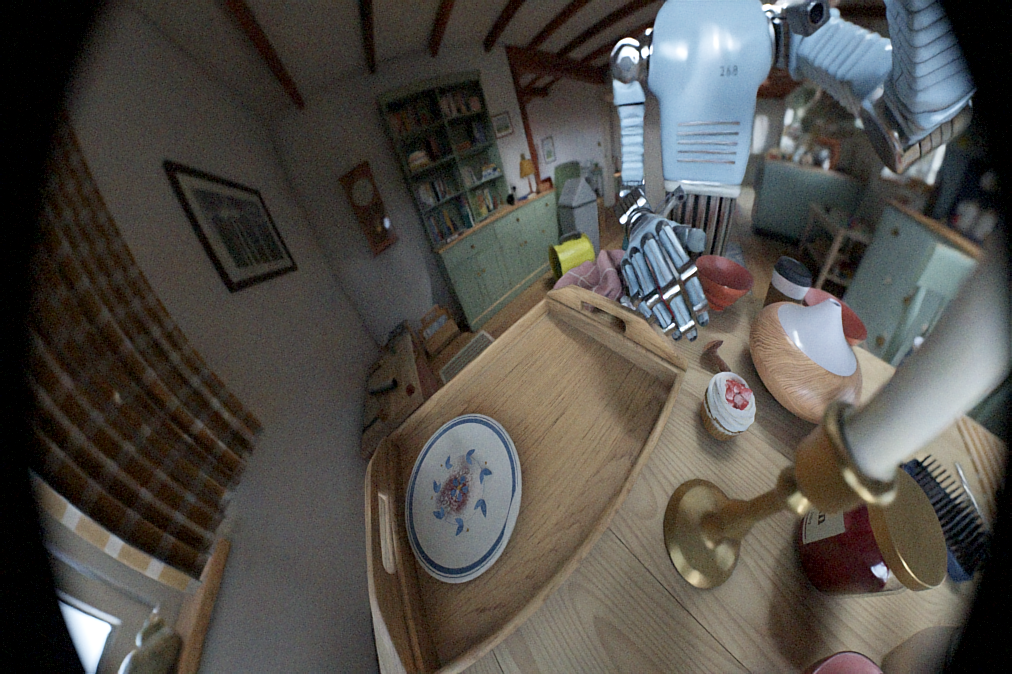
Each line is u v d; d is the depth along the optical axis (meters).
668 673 0.051
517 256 2.016
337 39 0.446
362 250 1.366
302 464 0.376
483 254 1.755
